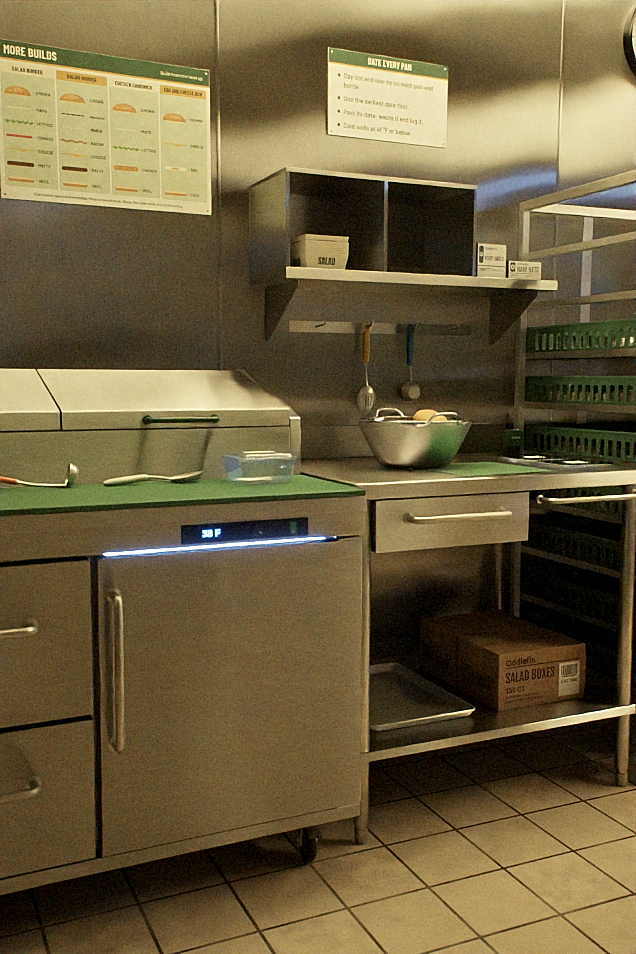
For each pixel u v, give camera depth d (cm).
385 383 302.6
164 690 197.0
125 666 193.0
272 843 235.4
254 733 206.5
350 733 216.5
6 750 185.3
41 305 256.6
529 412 327.1
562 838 238.7
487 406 319.7
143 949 192.7
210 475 234.5
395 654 313.9
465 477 236.2
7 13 246.7
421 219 301.9
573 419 335.2
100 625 190.0
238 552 200.9
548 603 311.3
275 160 280.3
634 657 277.2
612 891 214.8
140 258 266.5
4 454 213.9
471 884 217.0
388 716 255.5
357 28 287.1
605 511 285.5
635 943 195.6
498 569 318.1
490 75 307.8
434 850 232.2
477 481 234.8
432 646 290.6
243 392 251.8
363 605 227.6
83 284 260.7
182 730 199.5
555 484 244.9
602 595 288.4
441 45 299.4
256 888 215.0
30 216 253.4
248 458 238.3
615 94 329.1
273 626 205.9
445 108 301.6
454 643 279.1
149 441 227.3
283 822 212.7
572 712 259.7
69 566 186.8
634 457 274.1
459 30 301.6
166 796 199.4
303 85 281.7
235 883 217.1
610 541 284.0
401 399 305.6
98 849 199.4
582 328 291.7
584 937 197.4
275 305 275.3
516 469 255.9
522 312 300.2
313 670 211.0
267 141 278.7
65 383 241.2
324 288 284.8
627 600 262.5
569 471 251.7
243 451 237.6
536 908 207.7
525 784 269.7
